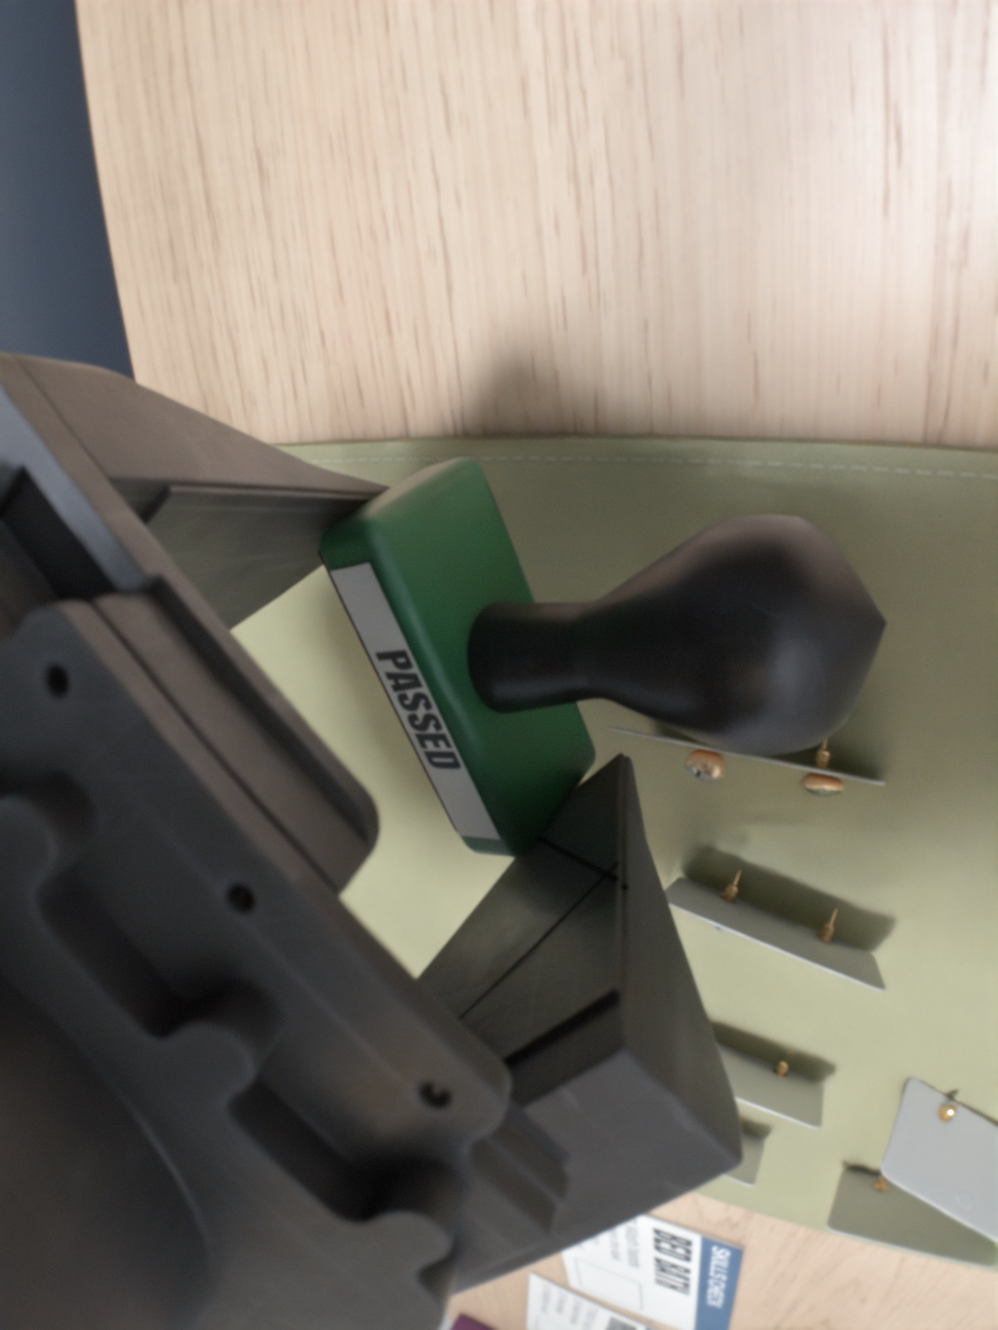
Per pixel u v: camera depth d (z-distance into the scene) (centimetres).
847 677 9.4
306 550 12.7
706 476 15.7
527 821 13.5
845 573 9.5
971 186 11.3
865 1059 20.7
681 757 19.2
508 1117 6.4
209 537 9.4
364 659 23.1
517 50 13.8
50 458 6.3
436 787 13.5
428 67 14.8
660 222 14.3
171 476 7.8
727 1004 22.4
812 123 12.1
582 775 14.9
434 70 14.7
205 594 10.9
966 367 12.8
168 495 7.7
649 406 16.1
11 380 6.4
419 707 12.6
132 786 5.4
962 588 14.1
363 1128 5.6
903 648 15.2
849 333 13.5
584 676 11.6
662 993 8.6
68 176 22.5
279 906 5.3
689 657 9.6
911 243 12.3
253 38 16.1
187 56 17.2
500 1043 8.7
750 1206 27.2
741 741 9.8
